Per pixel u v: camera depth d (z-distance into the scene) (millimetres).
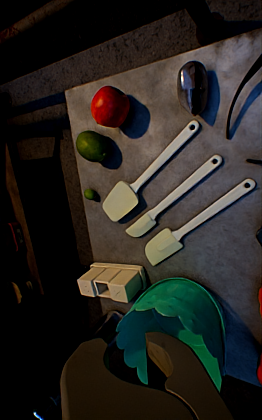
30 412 388
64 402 104
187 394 103
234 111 343
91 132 436
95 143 427
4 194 1102
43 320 1743
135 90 408
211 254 427
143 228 470
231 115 346
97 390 109
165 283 465
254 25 728
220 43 327
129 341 466
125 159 458
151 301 403
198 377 113
